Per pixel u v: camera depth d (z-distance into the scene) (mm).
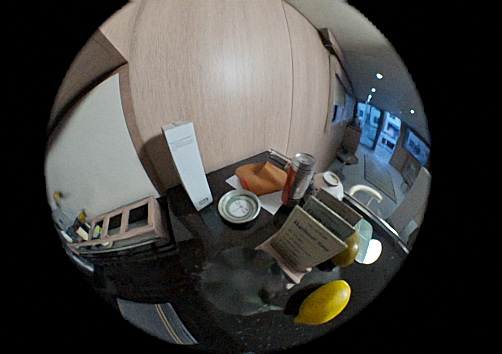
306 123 619
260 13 152
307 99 522
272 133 482
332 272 88
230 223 229
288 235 130
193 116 281
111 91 108
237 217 232
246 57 259
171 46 144
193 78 227
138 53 104
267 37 237
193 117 282
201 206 259
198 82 240
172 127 160
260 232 205
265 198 283
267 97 378
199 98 265
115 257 116
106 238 109
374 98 1065
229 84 286
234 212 244
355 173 1606
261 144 475
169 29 104
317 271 105
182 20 100
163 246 222
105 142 148
